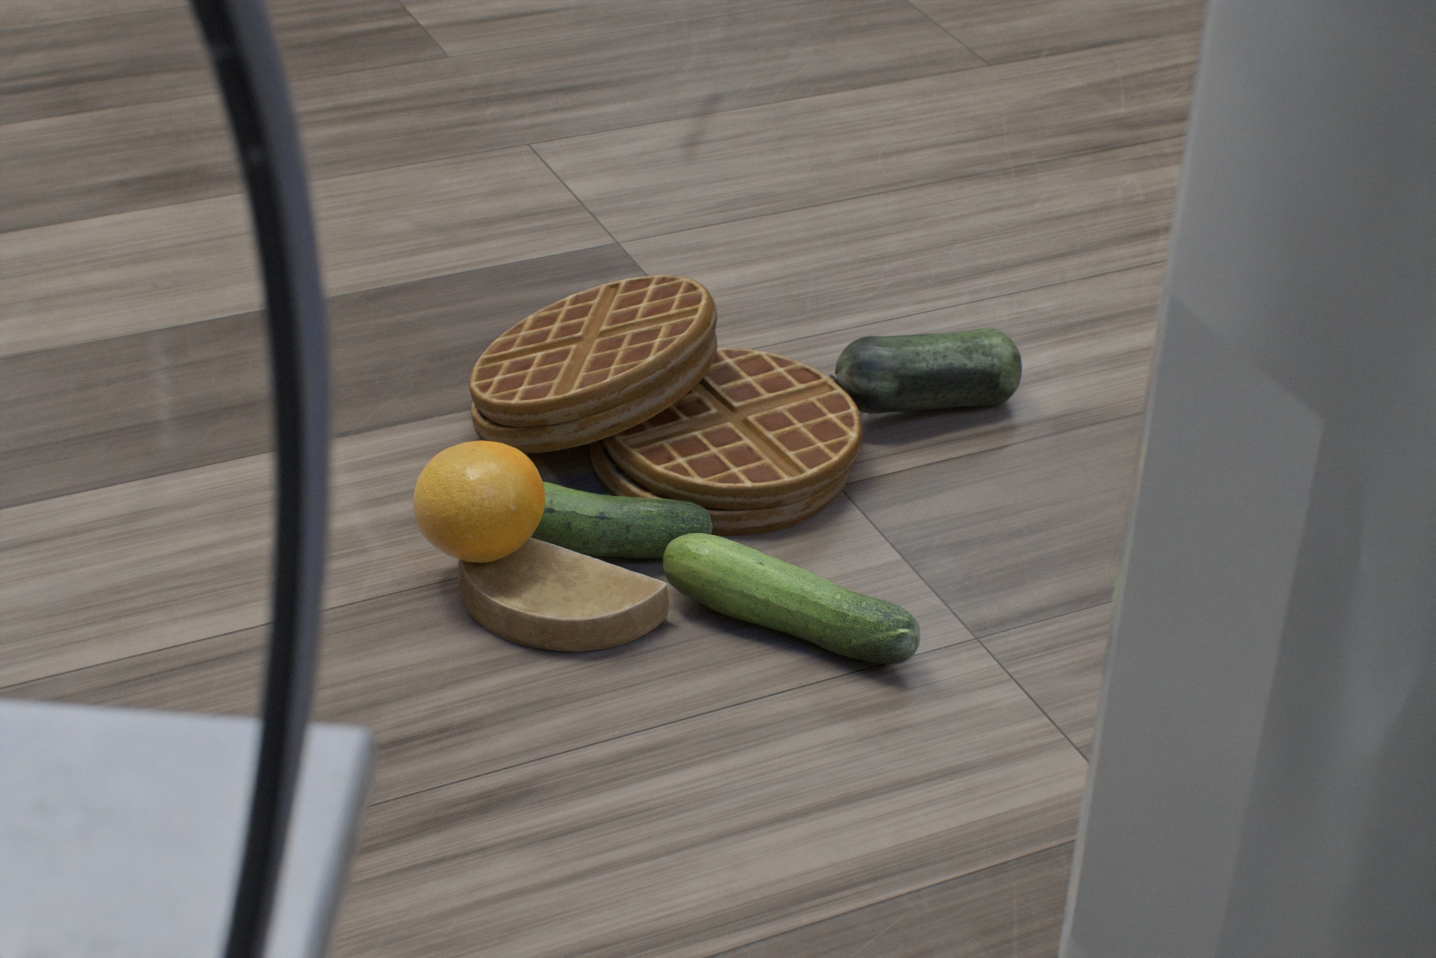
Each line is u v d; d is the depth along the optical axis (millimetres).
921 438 1731
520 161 2043
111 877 394
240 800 410
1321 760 640
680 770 1429
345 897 1330
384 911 1323
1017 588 1592
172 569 1560
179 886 393
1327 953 680
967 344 1736
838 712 1479
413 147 2053
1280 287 594
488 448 1515
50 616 1515
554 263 1906
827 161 2072
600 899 1339
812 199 2015
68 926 384
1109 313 1888
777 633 1539
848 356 1708
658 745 1446
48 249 1882
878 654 1495
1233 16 586
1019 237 1981
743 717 1471
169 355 1767
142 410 1707
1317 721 634
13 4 2240
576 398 1612
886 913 1342
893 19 2319
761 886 1354
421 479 1517
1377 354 573
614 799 1405
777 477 1617
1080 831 751
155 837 402
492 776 1416
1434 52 531
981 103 2180
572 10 2296
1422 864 674
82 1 2253
